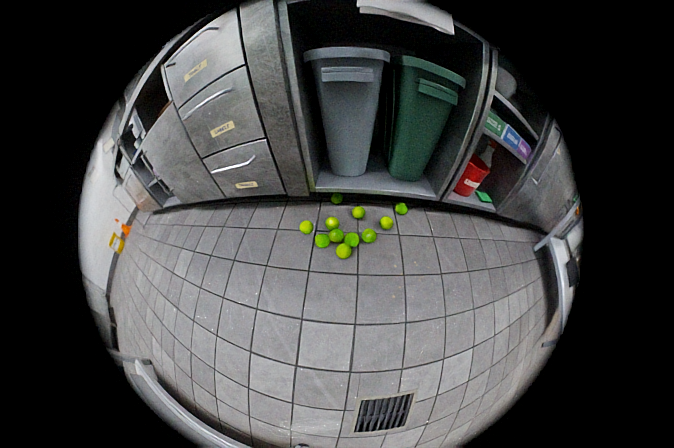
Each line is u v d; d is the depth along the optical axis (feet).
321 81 0.747
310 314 1.278
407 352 0.974
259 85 0.607
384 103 1.269
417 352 0.952
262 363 0.979
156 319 0.979
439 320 1.090
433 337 1.003
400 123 1.040
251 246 1.729
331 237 1.584
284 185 1.592
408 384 0.759
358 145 1.307
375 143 2.259
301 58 0.564
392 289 1.352
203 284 1.441
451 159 1.069
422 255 1.516
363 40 0.711
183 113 0.576
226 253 1.693
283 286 1.442
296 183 1.506
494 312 0.910
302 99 0.838
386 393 0.742
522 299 0.757
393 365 0.921
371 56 0.465
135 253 1.813
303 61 0.616
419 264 1.462
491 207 1.363
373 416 0.575
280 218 1.946
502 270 1.176
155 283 1.368
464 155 0.942
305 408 0.684
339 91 0.819
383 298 1.313
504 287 1.029
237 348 1.041
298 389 0.828
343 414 0.633
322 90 0.828
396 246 1.607
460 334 0.931
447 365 0.765
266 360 1.003
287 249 1.679
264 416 0.548
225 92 0.536
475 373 0.530
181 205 2.419
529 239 1.269
